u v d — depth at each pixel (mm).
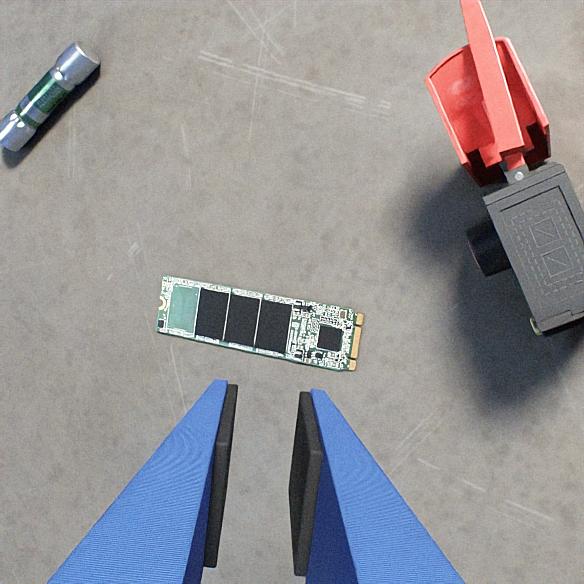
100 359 283
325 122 246
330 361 246
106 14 278
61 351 290
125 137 276
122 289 278
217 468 101
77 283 286
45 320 293
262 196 256
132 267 276
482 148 192
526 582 225
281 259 253
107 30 278
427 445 236
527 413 224
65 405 290
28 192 295
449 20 230
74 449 289
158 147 271
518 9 221
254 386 258
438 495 235
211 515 102
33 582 299
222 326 260
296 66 250
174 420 271
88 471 287
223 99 260
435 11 231
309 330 249
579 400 218
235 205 260
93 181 282
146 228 274
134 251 276
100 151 281
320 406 121
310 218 249
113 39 277
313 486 102
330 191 246
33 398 296
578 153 216
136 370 277
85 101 283
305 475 103
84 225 284
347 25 242
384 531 74
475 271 229
